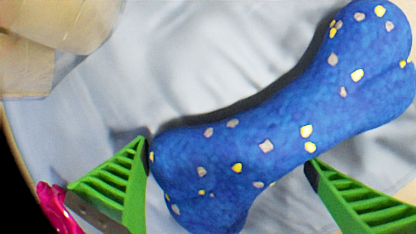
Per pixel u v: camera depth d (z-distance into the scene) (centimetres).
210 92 12.4
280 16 15.1
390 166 15.9
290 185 12.9
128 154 6.6
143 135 9.5
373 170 15.3
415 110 17.7
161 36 11.6
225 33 13.5
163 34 11.7
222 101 12.6
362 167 15.1
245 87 13.3
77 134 5.8
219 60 13.0
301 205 12.7
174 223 8.1
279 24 15.0
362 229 7.4
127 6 10.8
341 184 10.6
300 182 13.2
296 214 12.4
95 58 8.8
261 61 14.1
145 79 10.6
